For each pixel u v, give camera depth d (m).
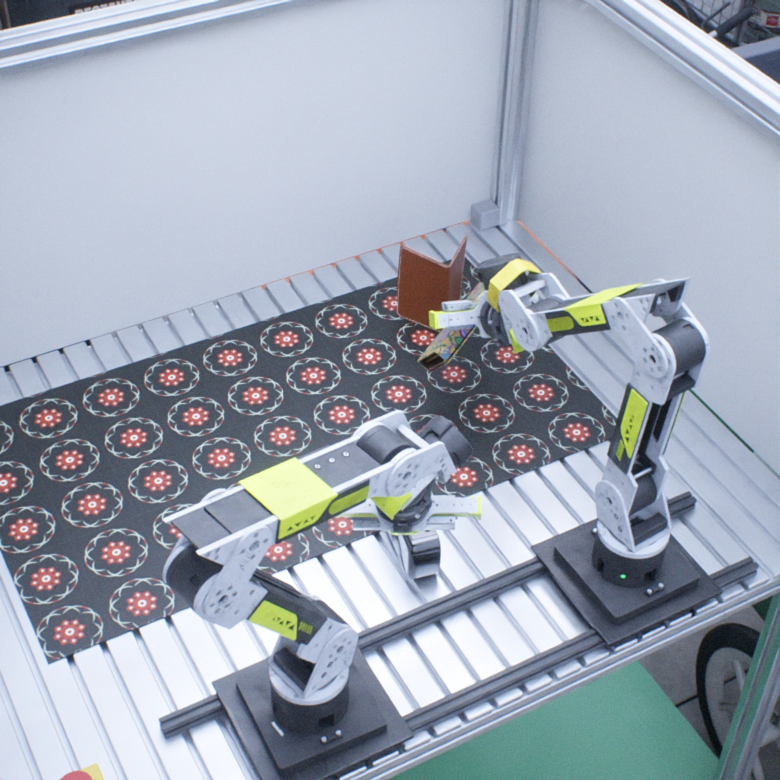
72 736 1.639
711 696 2.612
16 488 1.933
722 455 2.026
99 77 1.898
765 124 1.705
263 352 2.159
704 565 1.855
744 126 1.804
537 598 1.808
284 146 2.132
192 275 2.202
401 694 1.692
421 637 1.757
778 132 1.690
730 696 2.770
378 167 2.255
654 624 1.751
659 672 2.812
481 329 1.886
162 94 1.965
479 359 2.156
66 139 1.933
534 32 2.187
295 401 2.077
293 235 2.255
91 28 1.803
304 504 1.344
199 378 2.111
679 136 1.938
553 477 1.972
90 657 1.724
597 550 1.771
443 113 2.252
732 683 2.794
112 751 1.638
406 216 2.356
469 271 2.324
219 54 1.970
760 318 1.904
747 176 1.831
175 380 2.106
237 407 2.064
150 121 1.983
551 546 1.840
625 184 2.099
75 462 1.972
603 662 1.753
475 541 1.879
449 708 1.654
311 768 1.583
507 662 1.733
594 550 1.786
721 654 2.528
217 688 1.662
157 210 2.088
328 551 1.859
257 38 1.985
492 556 1.860
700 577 1.805
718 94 1.768
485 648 1.746
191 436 2.016
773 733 2.457
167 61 1.935
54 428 2.023
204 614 1.322
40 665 1.713
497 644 1.751
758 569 1.852
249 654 1.732
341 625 1.528
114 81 1.913
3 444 1.997
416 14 2.100
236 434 2.021
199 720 1.650
